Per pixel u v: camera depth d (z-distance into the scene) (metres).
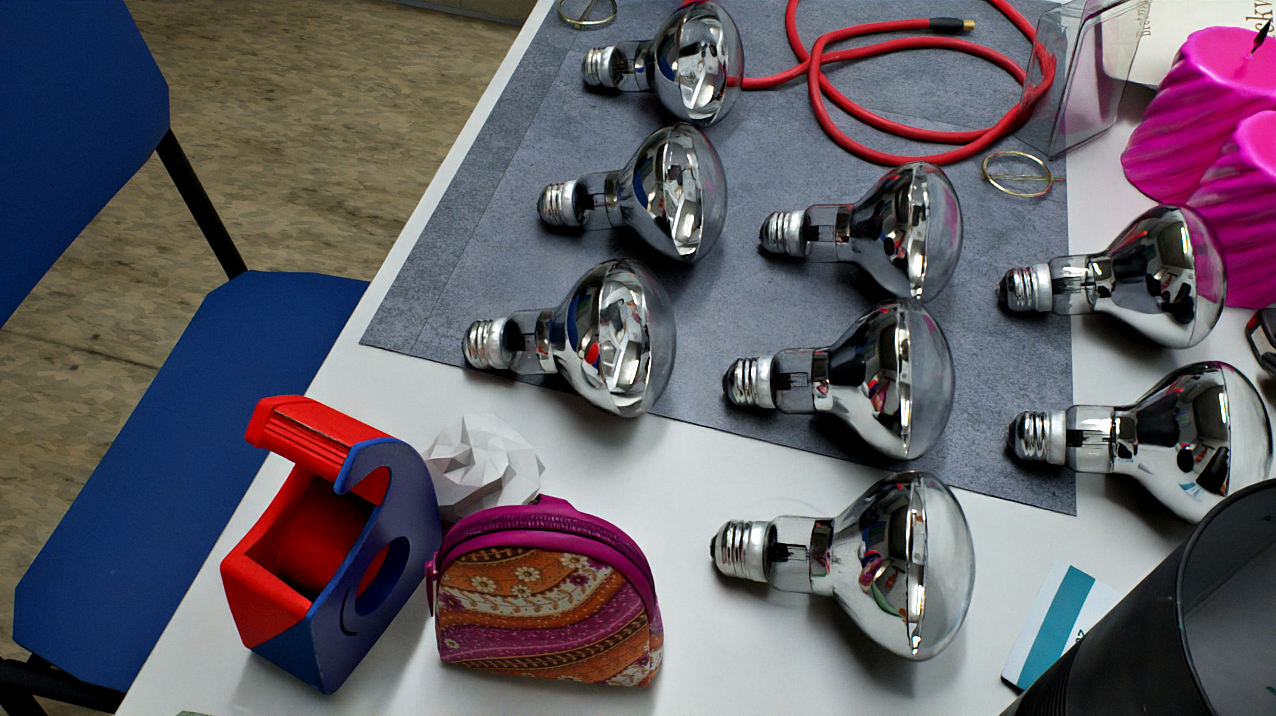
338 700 0.418
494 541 0.357
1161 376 0.549
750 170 0.643
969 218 0.622
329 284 0.938
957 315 0.570
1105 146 0.676
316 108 1.838
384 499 0.384
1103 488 0.501
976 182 0.645
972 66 0.727
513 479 0.456
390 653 0.432
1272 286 0.568
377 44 1.973
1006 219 0.623
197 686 0.420
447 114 1.843
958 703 0.428
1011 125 0.674
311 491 0.408
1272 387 0.548
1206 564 0.304
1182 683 0.237
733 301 0.570
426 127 1.817
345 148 1.771
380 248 1.617
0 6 0.672
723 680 0.431
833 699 0.427
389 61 1.939
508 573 0.367
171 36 1.962
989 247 0.607
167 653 0.428
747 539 0.444
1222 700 0.360
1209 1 0.690
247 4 2.043
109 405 1.401
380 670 0.427
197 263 1.580
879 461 0.504
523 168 0.635
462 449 0.451
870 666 0.437
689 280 0.579
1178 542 0.483
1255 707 0.348
